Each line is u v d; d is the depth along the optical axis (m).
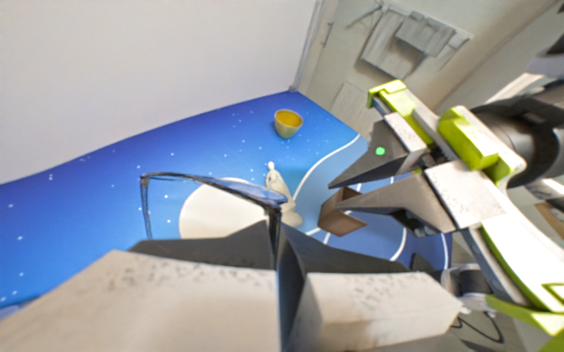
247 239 0.052
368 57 1.105
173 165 0.378
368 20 1.069
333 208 0.316
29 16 0.174
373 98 0.140
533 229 0.059
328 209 0.337
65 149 0.293
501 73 0.443
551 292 0.050
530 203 0.874
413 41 0.806
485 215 0.062
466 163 0.074
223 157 0.429
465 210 0.067
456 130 0.075
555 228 0.716
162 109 0.412
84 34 0.212
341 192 0.315
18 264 0.195
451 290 0.260
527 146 0.063
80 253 0.227
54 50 0.201
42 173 0.278
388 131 0.105
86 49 0.224
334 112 1.641
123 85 0.306
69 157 0.308
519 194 0.897
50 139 0.262
